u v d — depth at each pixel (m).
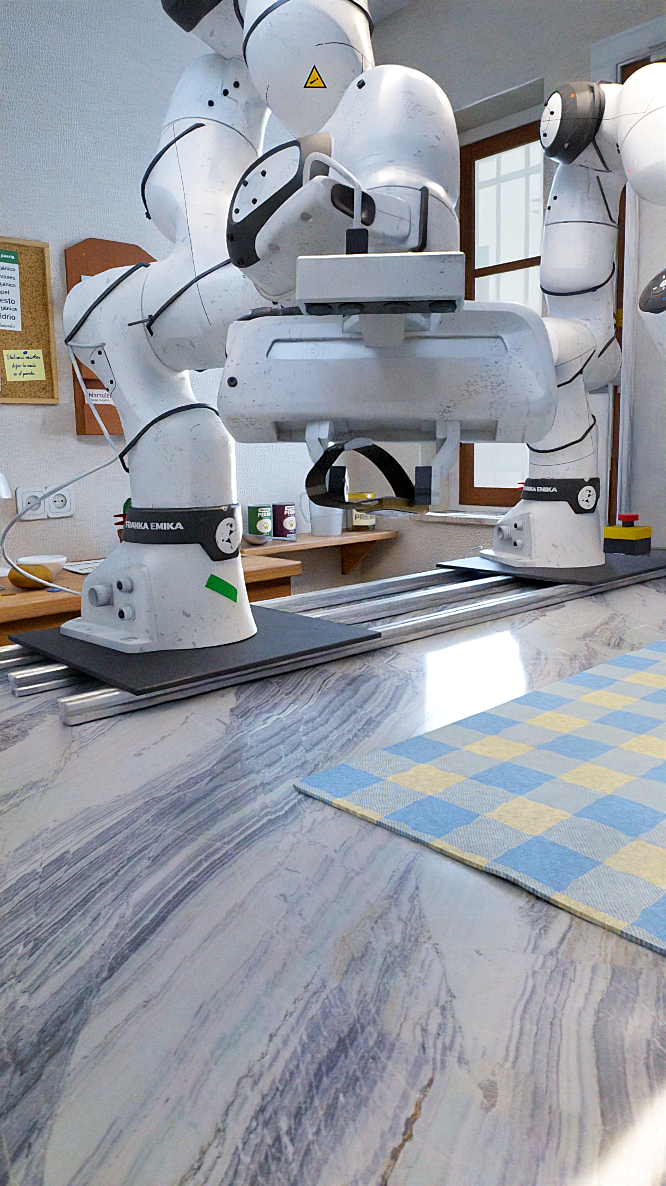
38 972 0.353
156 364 0.818
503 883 0.418
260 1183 0.247
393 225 0.478
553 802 0.504
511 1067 0.293
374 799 0.516
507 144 2.430
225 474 0.832
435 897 0.407
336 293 0.433
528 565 1.307
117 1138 0.265
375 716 0.684
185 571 0.818
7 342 1.990
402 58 2.486
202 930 0.383
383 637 0.917
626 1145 0.257
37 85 1.971
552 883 0.410
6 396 2.004
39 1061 0.300
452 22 2.335
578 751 0.586
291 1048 0.305
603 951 0.359
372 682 0.782
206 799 0.528
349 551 2.814
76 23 2.016
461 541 2.572
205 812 0.509
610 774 0.545
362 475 2.858
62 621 1.670
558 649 0.890
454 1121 0.269
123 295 0.791
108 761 0.596
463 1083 0.286
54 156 2.021
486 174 2.517
